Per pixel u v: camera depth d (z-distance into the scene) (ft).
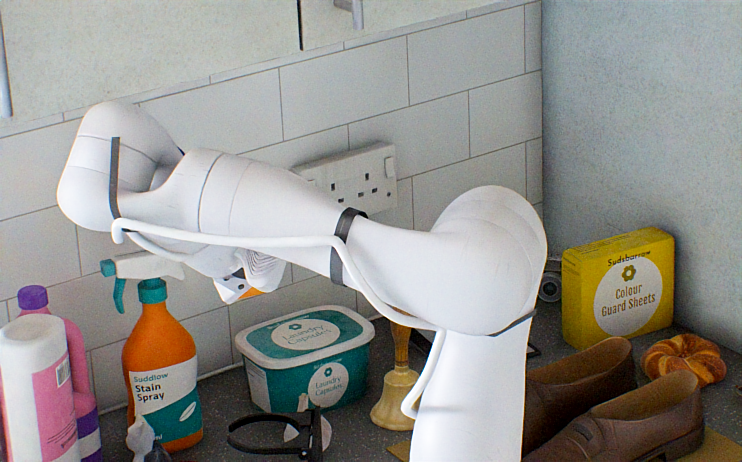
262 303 8.037
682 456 7.171
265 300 8.042
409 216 8.375
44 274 7.360
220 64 6.277
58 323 6.624
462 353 4.967
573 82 8.418
